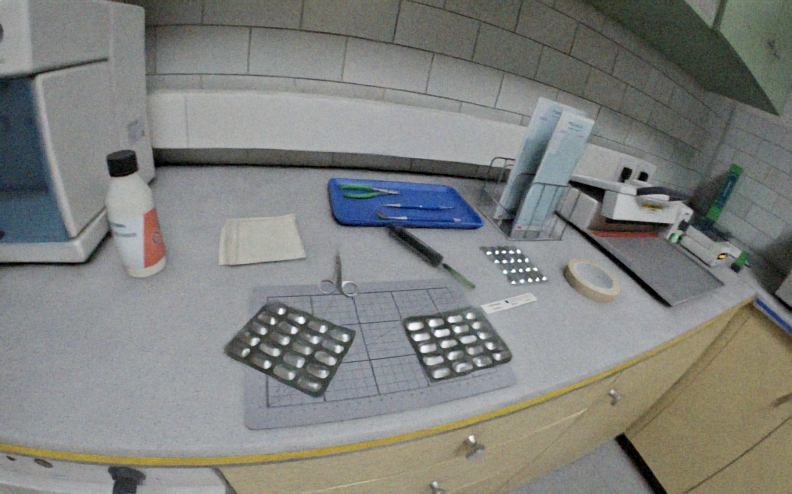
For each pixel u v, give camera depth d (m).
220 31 0.510
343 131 0.638
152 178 0.523
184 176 0.578
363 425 0.251
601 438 0.902
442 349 0.337
